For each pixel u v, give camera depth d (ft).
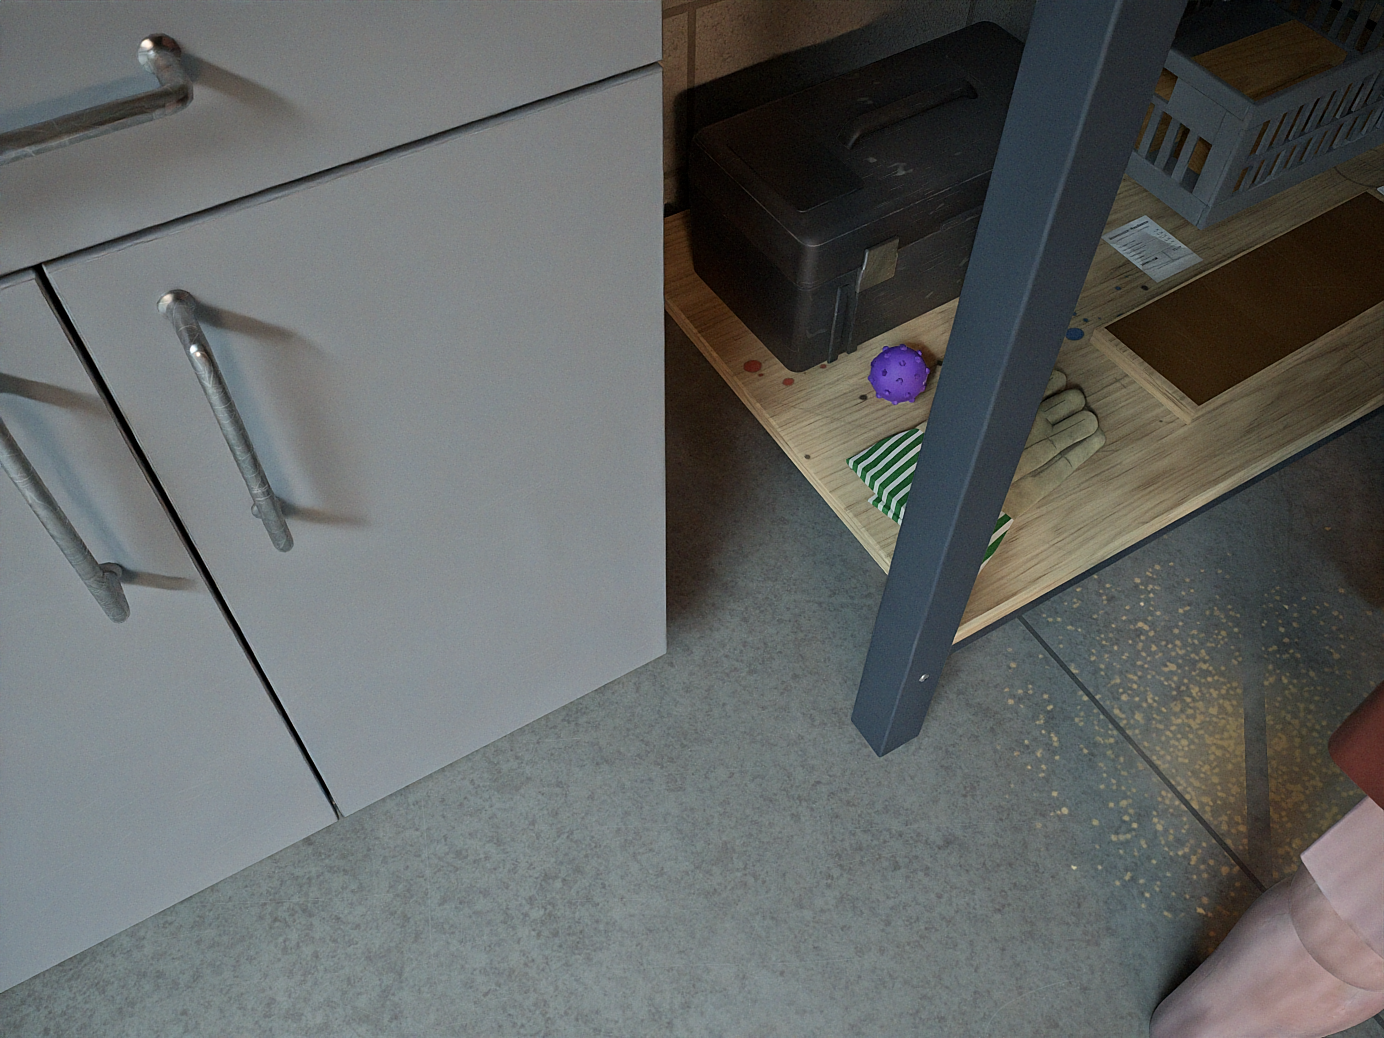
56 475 1.988
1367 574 4.260
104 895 2.951
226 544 2.313
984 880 3.570
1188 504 3.702
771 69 4.432
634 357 2.564
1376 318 4.214
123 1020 3.300
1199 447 3.842
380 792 3.315
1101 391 3.985
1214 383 3.922
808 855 3.609
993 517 2.894
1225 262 4.284
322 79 1.742
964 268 4.111
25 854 2.668
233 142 1.738
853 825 3.668
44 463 1.959
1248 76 4.818
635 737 3.837
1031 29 1.939
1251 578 4.243
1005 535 3.620
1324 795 3.748
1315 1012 2.539
